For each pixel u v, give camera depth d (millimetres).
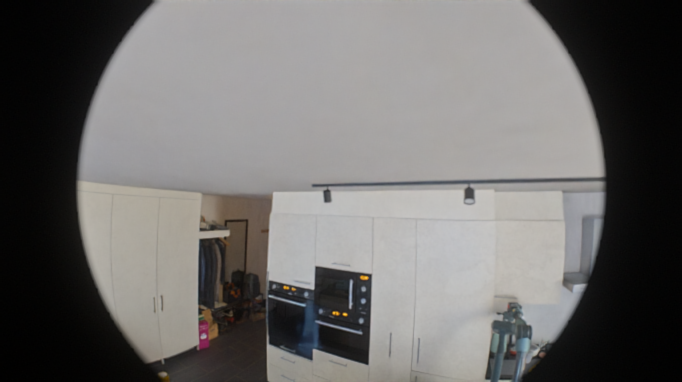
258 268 5038
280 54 257
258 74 298
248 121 470
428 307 1799
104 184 2138
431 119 436
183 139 597
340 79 310
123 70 259
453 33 211
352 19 203
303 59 266
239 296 4353
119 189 2291
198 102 377
